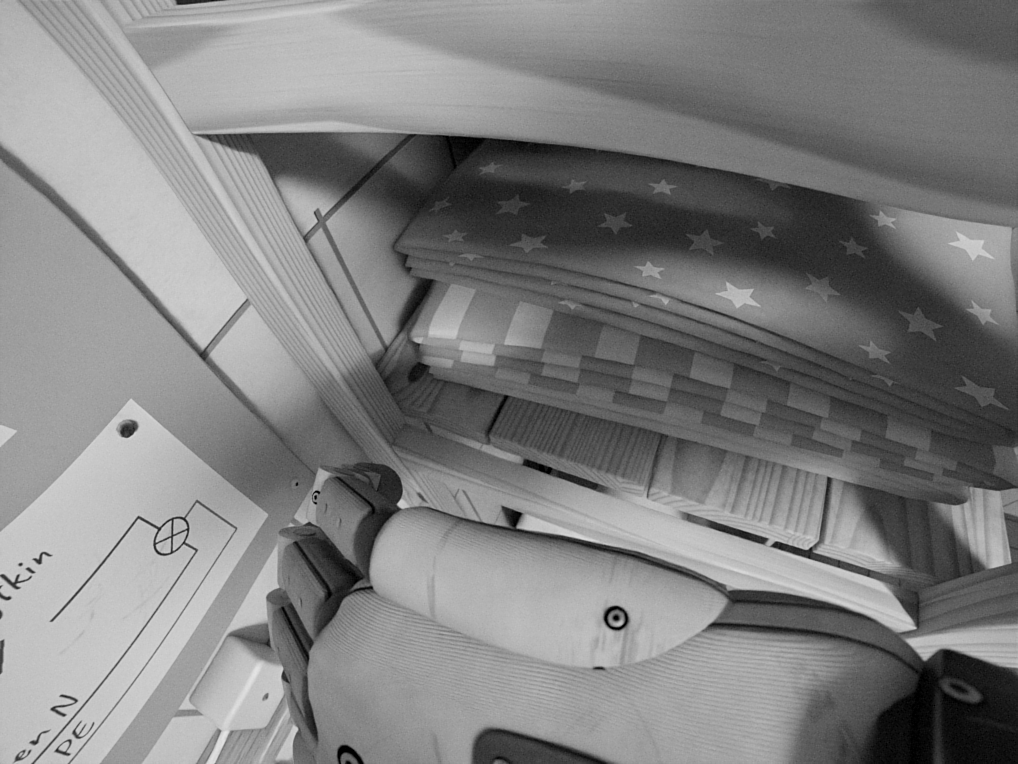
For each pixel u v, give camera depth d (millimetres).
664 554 300
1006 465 198
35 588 170
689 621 65
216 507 252
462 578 76
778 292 222
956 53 63
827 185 87
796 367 221
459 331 286
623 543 314
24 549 164
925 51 64
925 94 68
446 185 312
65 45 140
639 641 65
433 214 294
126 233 180
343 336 277
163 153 167
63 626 183
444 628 77
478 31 91
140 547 209
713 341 237
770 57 73
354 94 116
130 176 175
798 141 83
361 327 357
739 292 227
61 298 155
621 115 95
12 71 139
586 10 80
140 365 192
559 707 64
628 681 62
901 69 66
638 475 297
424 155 362
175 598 235
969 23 60
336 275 316
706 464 295
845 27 65
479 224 280
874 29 64
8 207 137
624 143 100
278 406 299
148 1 132
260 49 114
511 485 326
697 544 287
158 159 172
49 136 149
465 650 73
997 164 71
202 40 118
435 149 372
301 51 110
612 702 61
